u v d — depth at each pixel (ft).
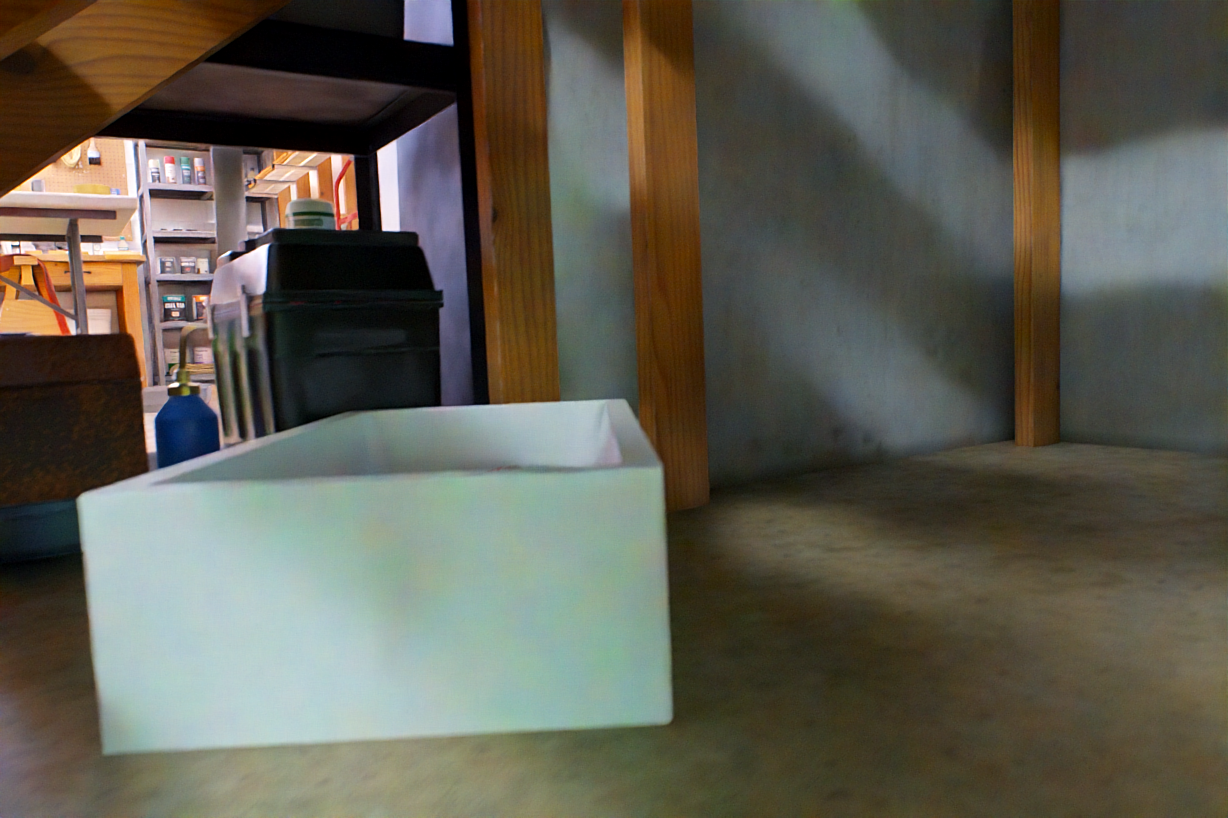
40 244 18.752
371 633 1.793
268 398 3.659
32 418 3.111
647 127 3.814
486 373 4.067
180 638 1.782
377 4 3.937
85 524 1.757
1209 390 4.897
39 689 2.166
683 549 3.283
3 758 1.797
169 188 20.287
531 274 3.854
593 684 1.815
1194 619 2.301
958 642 2.211
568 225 3.995
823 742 1.710
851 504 3.973
